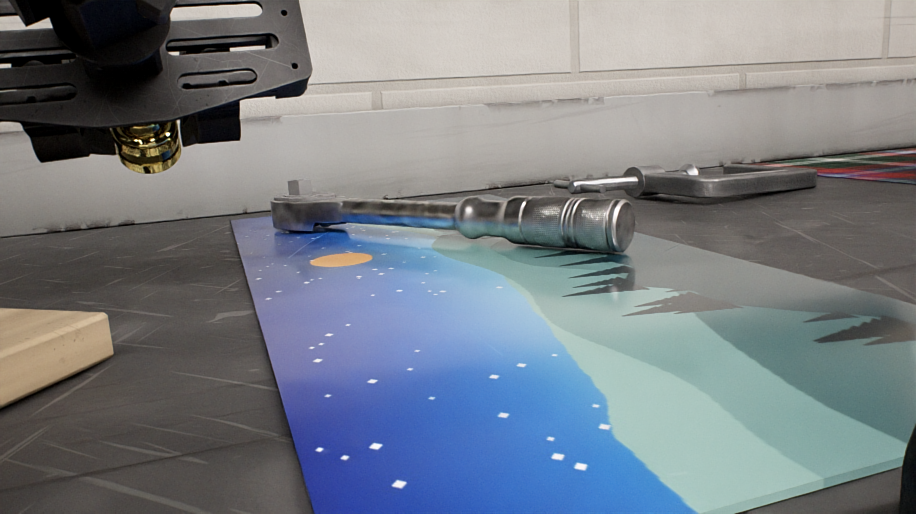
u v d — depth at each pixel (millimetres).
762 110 763
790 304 259
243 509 150
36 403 215
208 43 316
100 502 156
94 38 245
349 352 235
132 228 562
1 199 545
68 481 166
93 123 282
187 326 286
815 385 188
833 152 805
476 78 668
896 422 165
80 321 235
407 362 223
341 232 470
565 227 361
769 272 306
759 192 530
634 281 304
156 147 380
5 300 348
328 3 613
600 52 705
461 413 184
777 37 771
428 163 651
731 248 369
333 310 286
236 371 232
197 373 232
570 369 209
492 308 276
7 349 210
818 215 447
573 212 360
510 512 138
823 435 161
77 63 284
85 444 185
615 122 707
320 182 622
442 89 659
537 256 363
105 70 279
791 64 784
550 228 366
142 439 186
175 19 576
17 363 212
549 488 146
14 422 202
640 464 153
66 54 298
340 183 628
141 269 402
